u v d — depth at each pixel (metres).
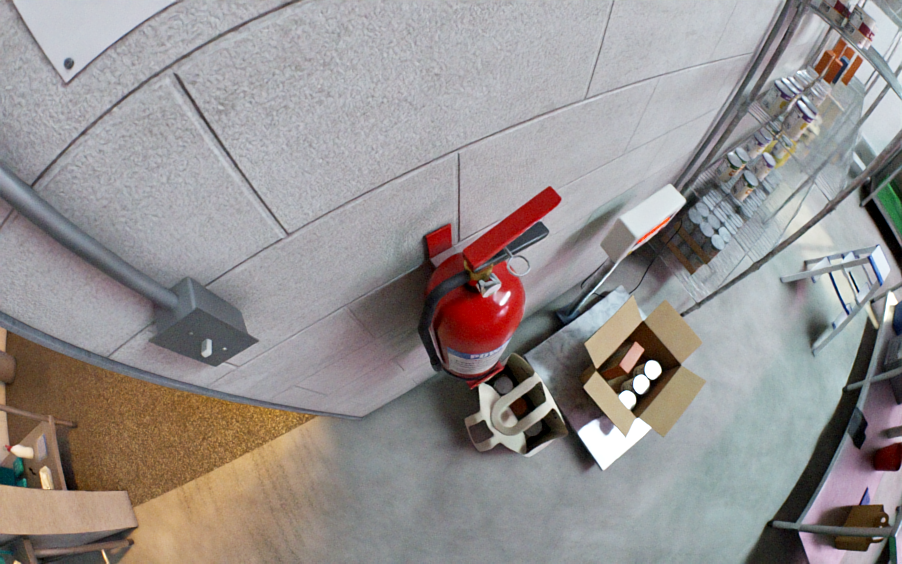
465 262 0.382
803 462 1.081
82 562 0.859
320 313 0.485
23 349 1.487
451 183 0.407
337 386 0.824
